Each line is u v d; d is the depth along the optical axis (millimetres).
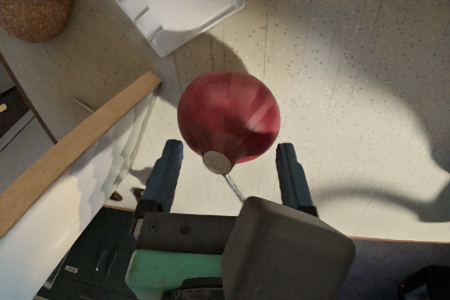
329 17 147
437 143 198
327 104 194
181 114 159
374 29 146
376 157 225
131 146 234
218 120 146
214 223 107
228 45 174
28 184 109
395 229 312
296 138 227
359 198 275
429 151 207
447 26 132
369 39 151
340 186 265
